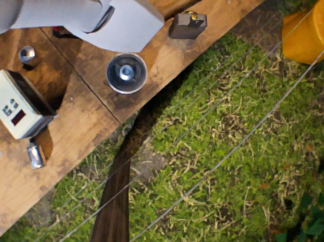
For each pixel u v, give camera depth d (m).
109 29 0.304
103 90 0.603
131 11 0.289
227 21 0.632
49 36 0.587
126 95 0.597
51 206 1.412
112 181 0.836
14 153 0.581
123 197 0.701
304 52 1.383
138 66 0.492
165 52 0.617
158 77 0.616
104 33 0.307
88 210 1.437
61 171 0.594
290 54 1.485
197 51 0.625
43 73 0.587
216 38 0.630
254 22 1.528
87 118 0.600
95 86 0.601
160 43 0.615
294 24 1.377
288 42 1.470
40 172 0.589
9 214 0.579
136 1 0.280
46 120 0.535
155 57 0.615
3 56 0.575
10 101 0.456
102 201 0.670
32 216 1.399
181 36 0.596
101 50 0.601
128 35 0.318
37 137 0.587
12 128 0.457
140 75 0.489
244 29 1.521
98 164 1.440
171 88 1.477
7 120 0.456
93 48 0.599
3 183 0.578
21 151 0.583
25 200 0.584
